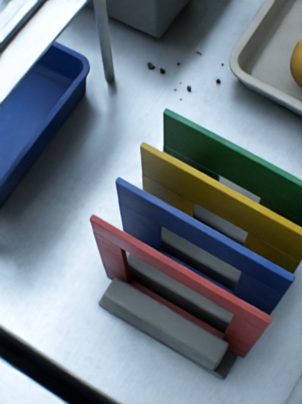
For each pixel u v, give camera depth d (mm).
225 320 451
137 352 492
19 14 446
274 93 548
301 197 408
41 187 551
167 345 489
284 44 602
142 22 585
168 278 464
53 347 496
